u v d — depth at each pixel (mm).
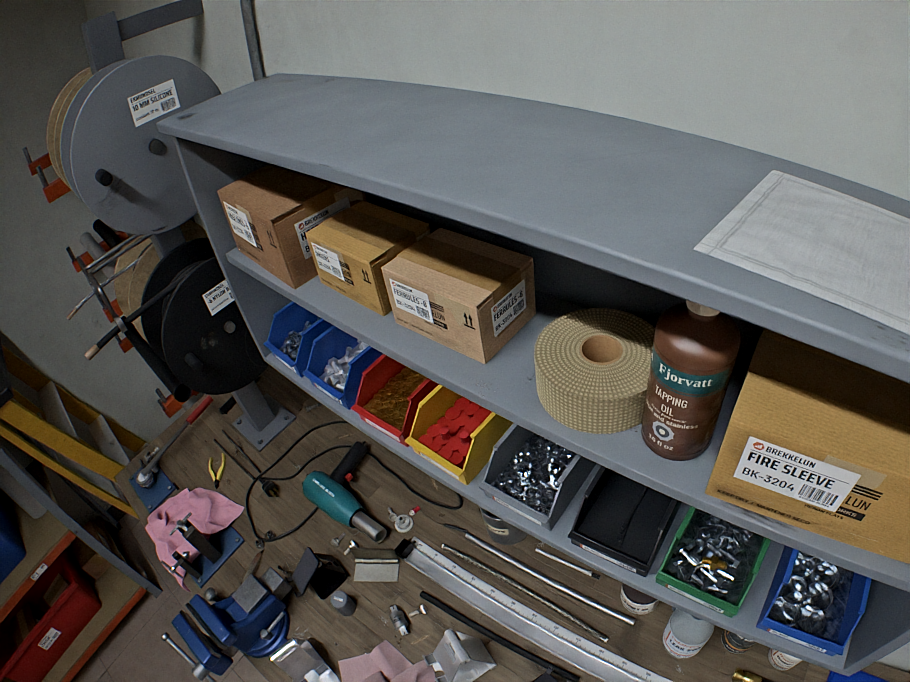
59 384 1245
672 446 447
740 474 403
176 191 629
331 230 567
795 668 866
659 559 616
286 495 1022
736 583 591
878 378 408
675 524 655
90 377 1385
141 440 1635
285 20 566
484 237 625
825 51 352
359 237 557
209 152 564
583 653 866
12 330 1006
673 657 877
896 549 388
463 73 509
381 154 361
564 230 287
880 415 377
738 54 384
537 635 882
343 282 579
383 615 866
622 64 433
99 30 457
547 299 625
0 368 802
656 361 403
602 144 395
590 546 585
